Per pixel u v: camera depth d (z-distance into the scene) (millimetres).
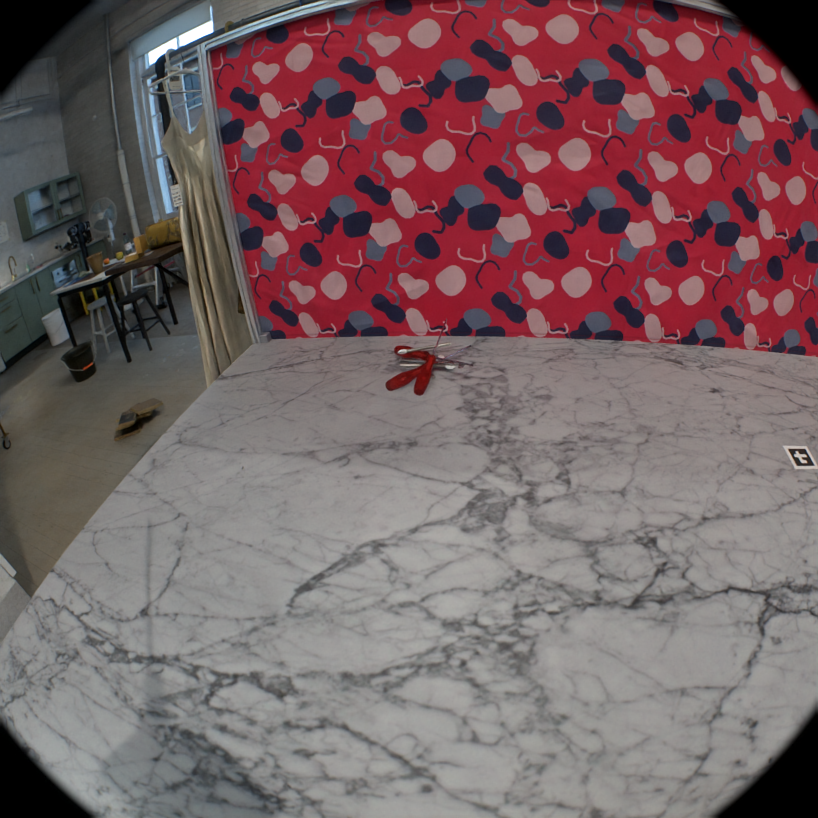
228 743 274
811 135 429
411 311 839
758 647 267
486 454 555
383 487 527
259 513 508
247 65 621
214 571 437
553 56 527
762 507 397
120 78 3769
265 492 539
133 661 336
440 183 696
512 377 700
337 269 824
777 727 196
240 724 291
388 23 547
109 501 544
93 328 3450
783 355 666
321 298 865
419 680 323
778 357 662
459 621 368
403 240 767
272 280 866
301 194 755
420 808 227
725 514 405
